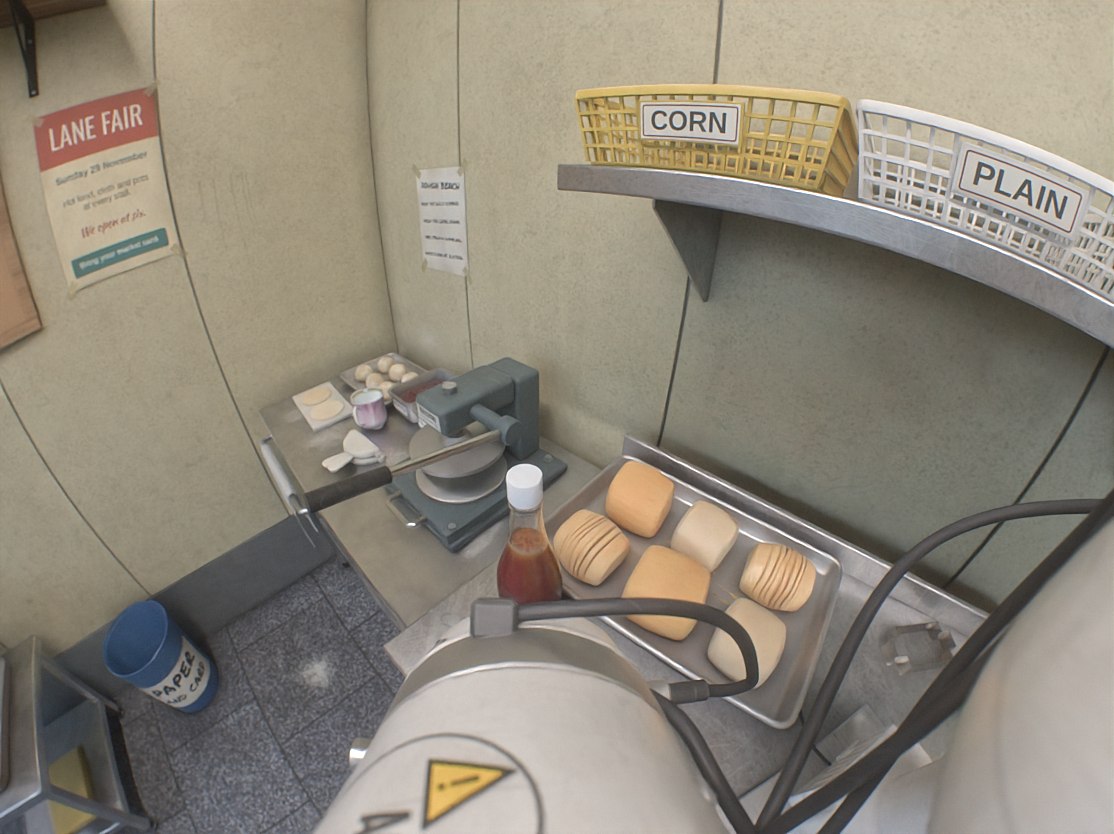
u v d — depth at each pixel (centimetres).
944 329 36.3
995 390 33.9
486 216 79.4
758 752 31.8
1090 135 14.8
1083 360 24.4
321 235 97.7
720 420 64.2
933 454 42.2
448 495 71.4
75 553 63.9
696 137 26.1
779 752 31.5
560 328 79.6
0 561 43.2
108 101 39.6
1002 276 15.5
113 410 67.9
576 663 7.9
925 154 29.7
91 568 68.5
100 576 71.1
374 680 106.5
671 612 9.4
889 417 45.1
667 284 60.2
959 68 22.1
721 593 48.6
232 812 62.2
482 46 59.5
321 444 88.8
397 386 100.1
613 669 8.3
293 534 126.3
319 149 85.7
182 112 54.9
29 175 32.2
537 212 70.4
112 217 52.9
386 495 76.5
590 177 32.0
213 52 52.3
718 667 39.0
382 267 117.2
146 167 54.5
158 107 50.1
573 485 81.7
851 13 26.3
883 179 19.6
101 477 68.4
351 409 99.8
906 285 37.7
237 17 51.2
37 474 52.4
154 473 81.4
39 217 38.2
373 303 120.1
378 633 120.4
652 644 42.8
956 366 36.7
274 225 86.2
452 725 5.5
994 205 15.0
